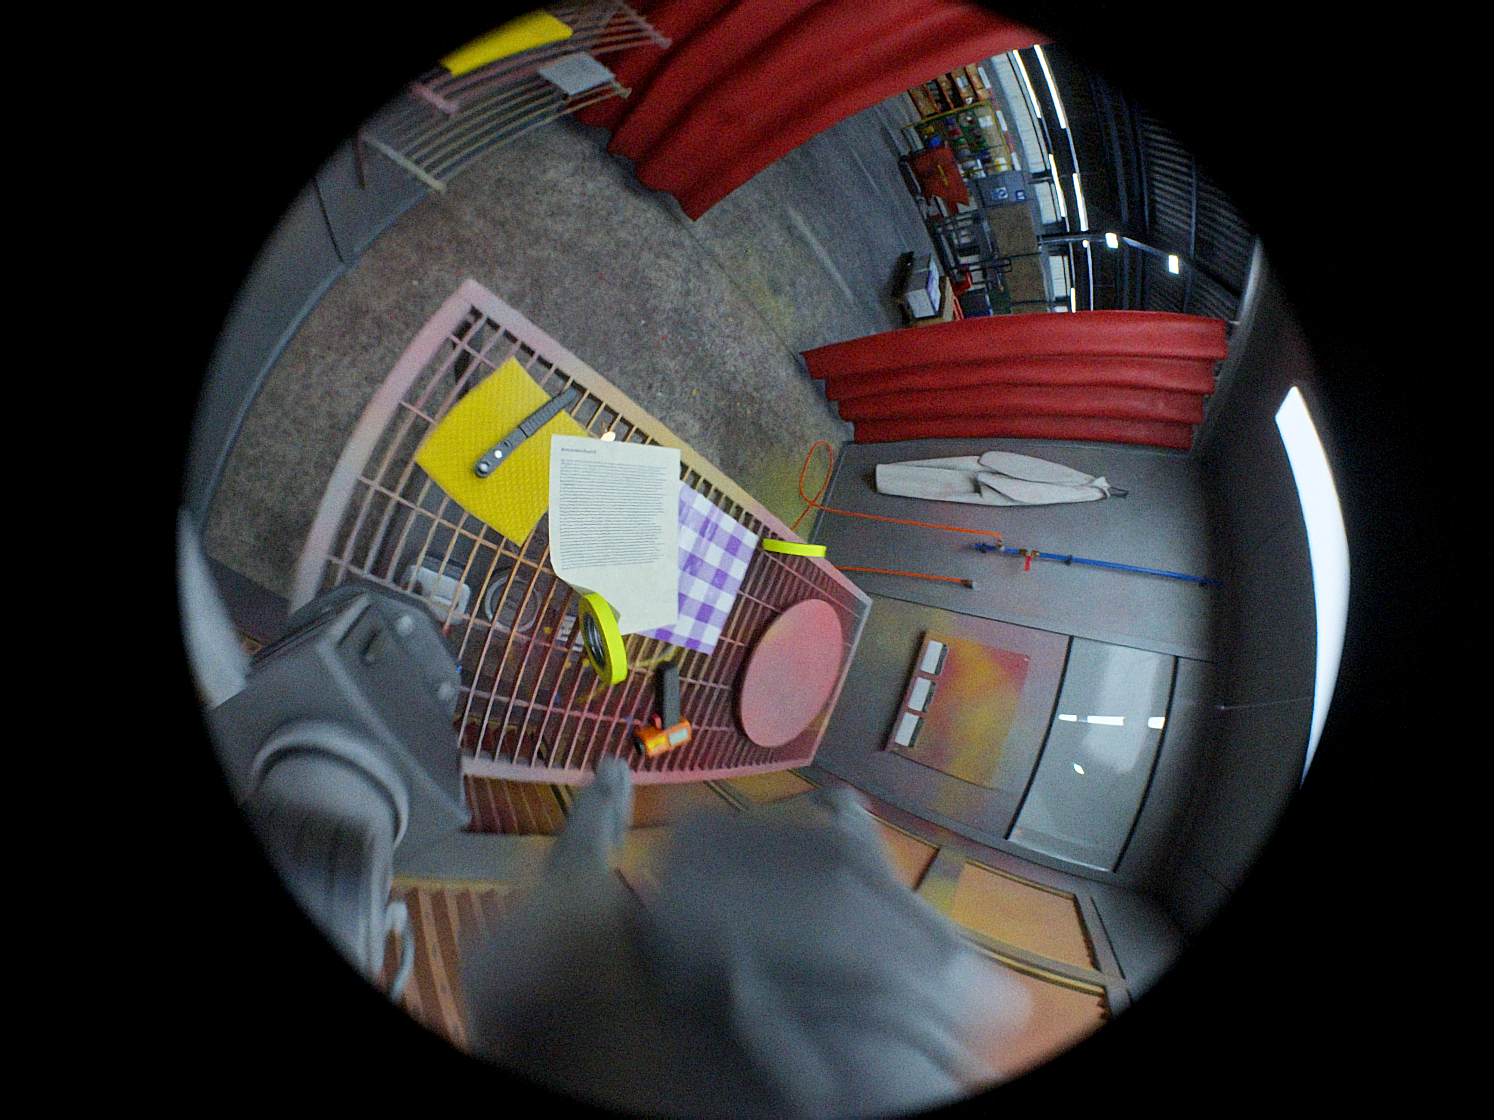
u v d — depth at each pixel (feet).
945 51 0.838
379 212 1.168
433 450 0.941
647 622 1.770
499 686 3.181
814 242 6.428
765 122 2.167
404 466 2.382
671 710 1.814
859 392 6.074
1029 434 4.993
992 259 12.928
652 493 1.705
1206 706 2.029
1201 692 2.152
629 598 1.682
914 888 2.232
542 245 2.823
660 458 1.709
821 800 3.852
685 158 2.692
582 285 3.359
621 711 4.418
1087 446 4.395
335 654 0.390
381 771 0.393
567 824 0.260
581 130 2.442
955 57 0.859
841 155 6.796
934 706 4.611
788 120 2.068
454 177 1.686
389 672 0.612
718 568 2.094
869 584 6.178
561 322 3.315
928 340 4.465
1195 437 2.768
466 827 1.295
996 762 3.690
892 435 6.901
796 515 7.132
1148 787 2.176
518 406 1.162
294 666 0.300
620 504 1.587
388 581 0.860
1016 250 11.684
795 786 4.252
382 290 1.694
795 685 2.686
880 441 7.258
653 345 4.294
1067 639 3.788
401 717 0.561
